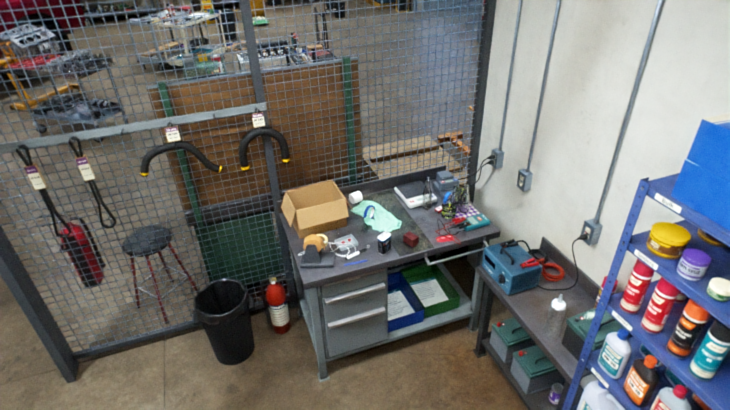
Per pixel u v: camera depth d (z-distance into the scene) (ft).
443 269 11.574
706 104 5.647
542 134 8.643
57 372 10.086
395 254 8.526
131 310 11.550
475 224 9.050
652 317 5.293
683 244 4.886
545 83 8.232
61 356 9.457
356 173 10.545
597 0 6.843
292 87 9.015
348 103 9.450
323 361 9.422
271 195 10.112
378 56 28.882
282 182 10.007
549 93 8.232
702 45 5.545
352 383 9.622
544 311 7.901
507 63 9.196
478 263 9.638
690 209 4.509
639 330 5.445
